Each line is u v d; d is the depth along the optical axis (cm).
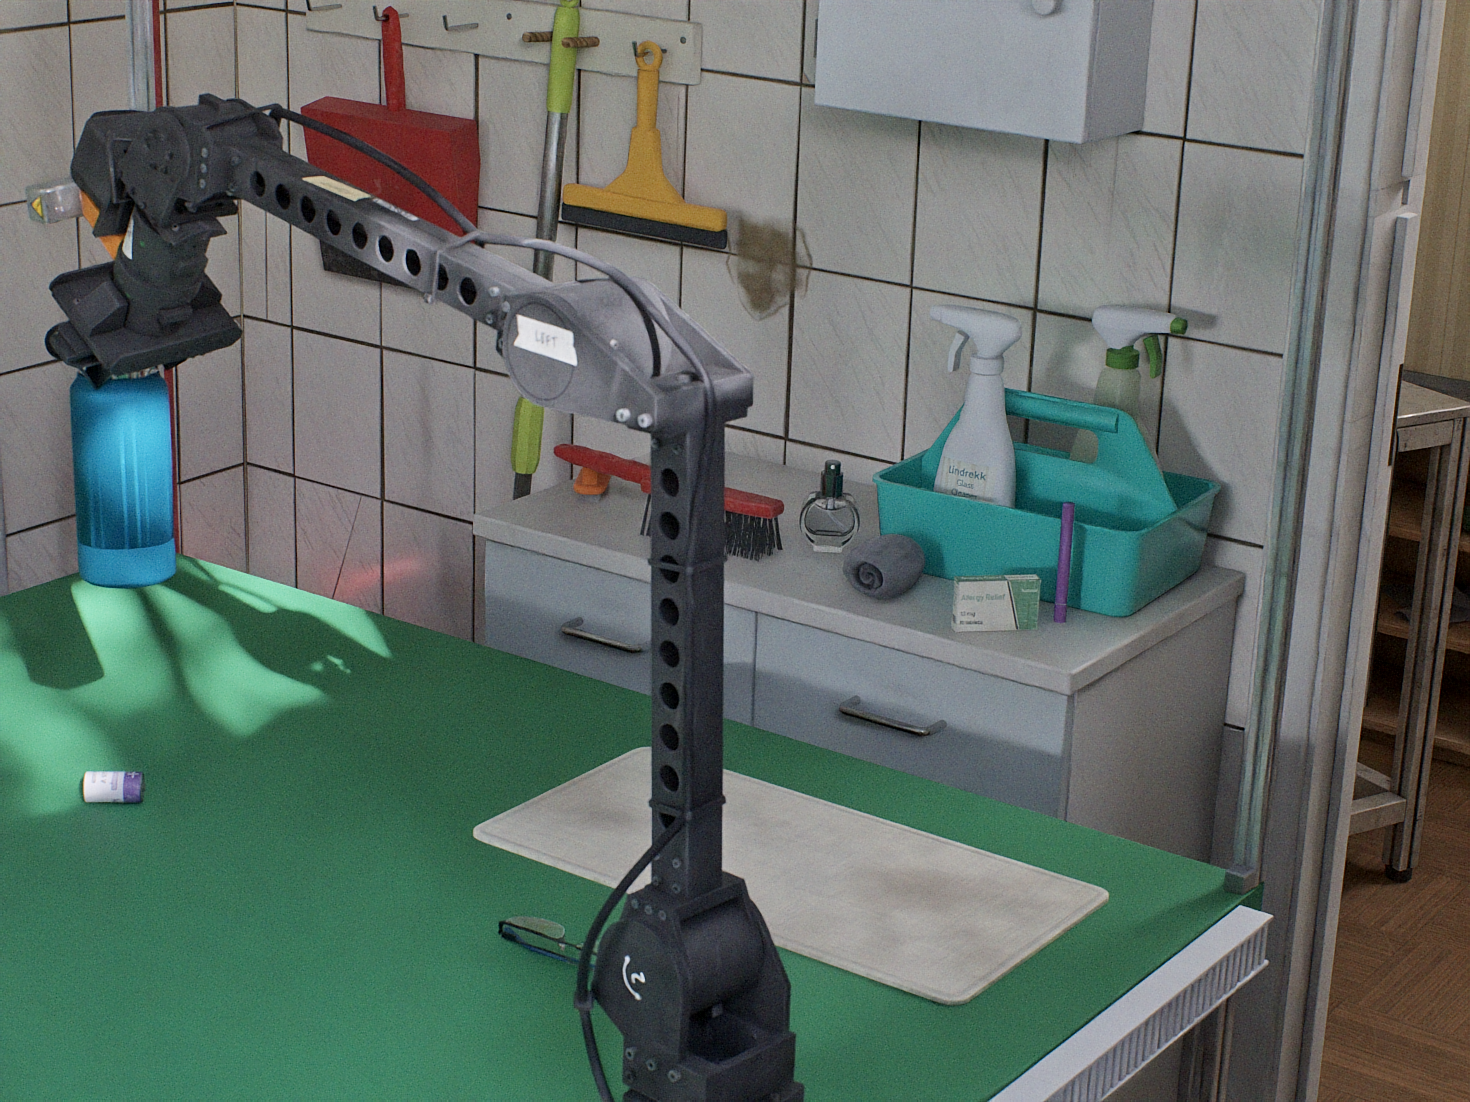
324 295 354.3
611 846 224.7
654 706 167.4
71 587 280.8
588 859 222.1
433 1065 190.3
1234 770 293.4
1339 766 292.0
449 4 328.0
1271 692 217.1
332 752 242.3
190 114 186.8
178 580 284.0
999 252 294.6
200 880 216.8
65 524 345.9
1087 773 266.0
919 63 279.0
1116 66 273.1
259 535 372.4
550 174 318.9
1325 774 291.0
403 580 358.6
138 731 245.2
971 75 275.9
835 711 275.1
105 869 218.1
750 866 222.0
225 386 364.3
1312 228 206.0
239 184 185.4
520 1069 190.2
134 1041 192.0
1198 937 214.6
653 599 165.4
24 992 198.2
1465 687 478.3
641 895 169.9
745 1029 174.3
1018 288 294.3
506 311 166.5
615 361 159.4
